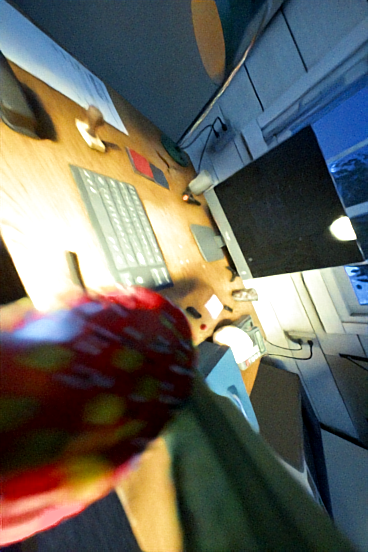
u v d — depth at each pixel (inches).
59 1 13.49
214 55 11.74
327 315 22.51
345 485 20.18
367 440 24.55
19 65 9.62
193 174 27.02
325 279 21.93
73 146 10.69
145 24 15.79
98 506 23.08
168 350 2.05
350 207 18.24
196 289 16.46
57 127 10.23
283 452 15.38
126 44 16.79
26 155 8.33
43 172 8.70
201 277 18.02
